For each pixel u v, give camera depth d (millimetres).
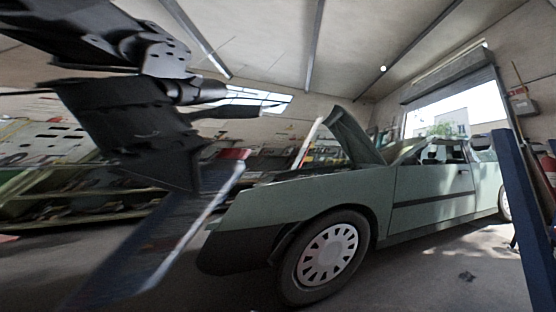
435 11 2885
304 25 3217
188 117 219
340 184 1258
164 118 192
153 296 972
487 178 2246
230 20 3114
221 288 1035
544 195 1480
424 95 4013
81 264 1250
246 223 930
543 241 393
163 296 972
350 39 3589
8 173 1657
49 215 1775
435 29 3289
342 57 4239
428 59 4293
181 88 218
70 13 139
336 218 1152
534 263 370
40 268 1202
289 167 3348
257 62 4497
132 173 156
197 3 2773
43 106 2218
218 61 4323
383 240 1260
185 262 1284
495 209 2086
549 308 327
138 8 2877
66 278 1107
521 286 1072
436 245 1566
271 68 4797
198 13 2967
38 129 2061
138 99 183
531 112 1726
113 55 164
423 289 1041
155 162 174
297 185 1121
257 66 4697
